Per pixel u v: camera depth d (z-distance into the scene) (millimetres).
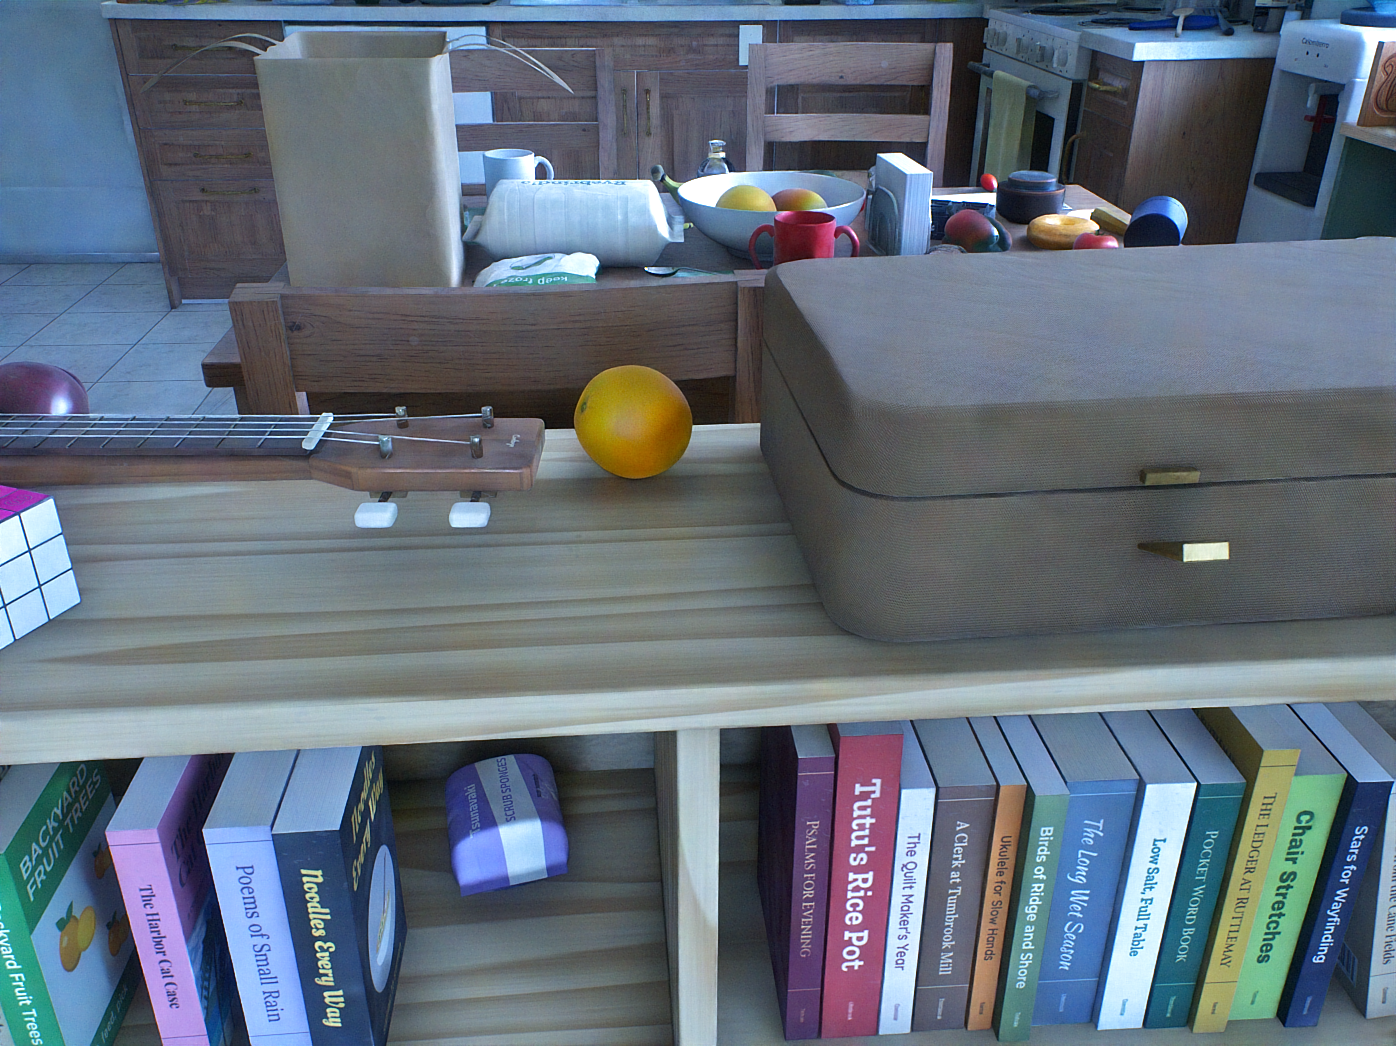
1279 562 554
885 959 664
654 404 676
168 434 604
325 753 636
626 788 880
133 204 4525
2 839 580
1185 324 601
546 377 920
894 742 596
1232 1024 699
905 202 1647
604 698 523
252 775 620
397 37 1577
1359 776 622
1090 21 3204
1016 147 3286
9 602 550
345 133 1335
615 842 829
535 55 2341
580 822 847
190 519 667
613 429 673
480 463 586
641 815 854
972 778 618
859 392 519
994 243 1644
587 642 556
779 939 693
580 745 888
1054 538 534
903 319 610
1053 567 541
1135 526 536
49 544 564
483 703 519
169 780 617
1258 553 550
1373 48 2404
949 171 4009
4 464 594
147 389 3359
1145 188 2878
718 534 651
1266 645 555
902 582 536
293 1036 651
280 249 3963
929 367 547
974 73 3875
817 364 563
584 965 734
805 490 604
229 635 562
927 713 539
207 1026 650
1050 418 507
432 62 1319
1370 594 567
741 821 848
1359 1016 706
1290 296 643
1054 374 539
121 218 4545
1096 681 538
